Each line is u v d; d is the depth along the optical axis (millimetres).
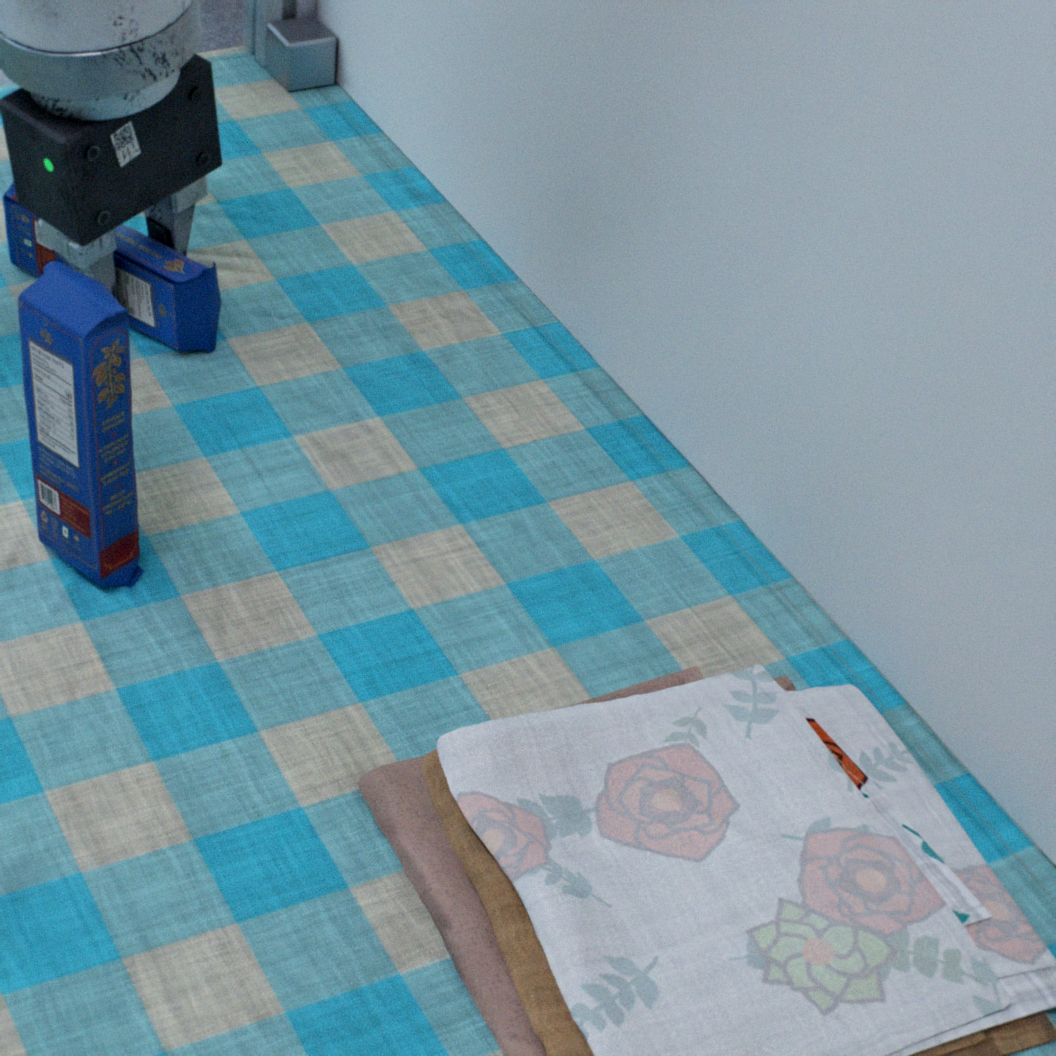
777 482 733
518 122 849
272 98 999
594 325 831
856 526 694
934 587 661
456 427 793
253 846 614
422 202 929
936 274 621
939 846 632
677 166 743
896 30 608
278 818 624
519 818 610
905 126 616
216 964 577
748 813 625
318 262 880
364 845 619
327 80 1011
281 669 677
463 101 891
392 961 584
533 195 852
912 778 657
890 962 585
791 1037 563
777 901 598
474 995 571
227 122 975
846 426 685
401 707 668
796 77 661
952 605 654
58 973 569
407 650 690
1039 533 605
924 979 583
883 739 669
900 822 635
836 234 663
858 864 613
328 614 701
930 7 591
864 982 579
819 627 718
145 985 569
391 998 574
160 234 818
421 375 819
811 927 591
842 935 590
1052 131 556
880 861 615
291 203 918
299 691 670
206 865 606
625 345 811
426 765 632
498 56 851
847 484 693
